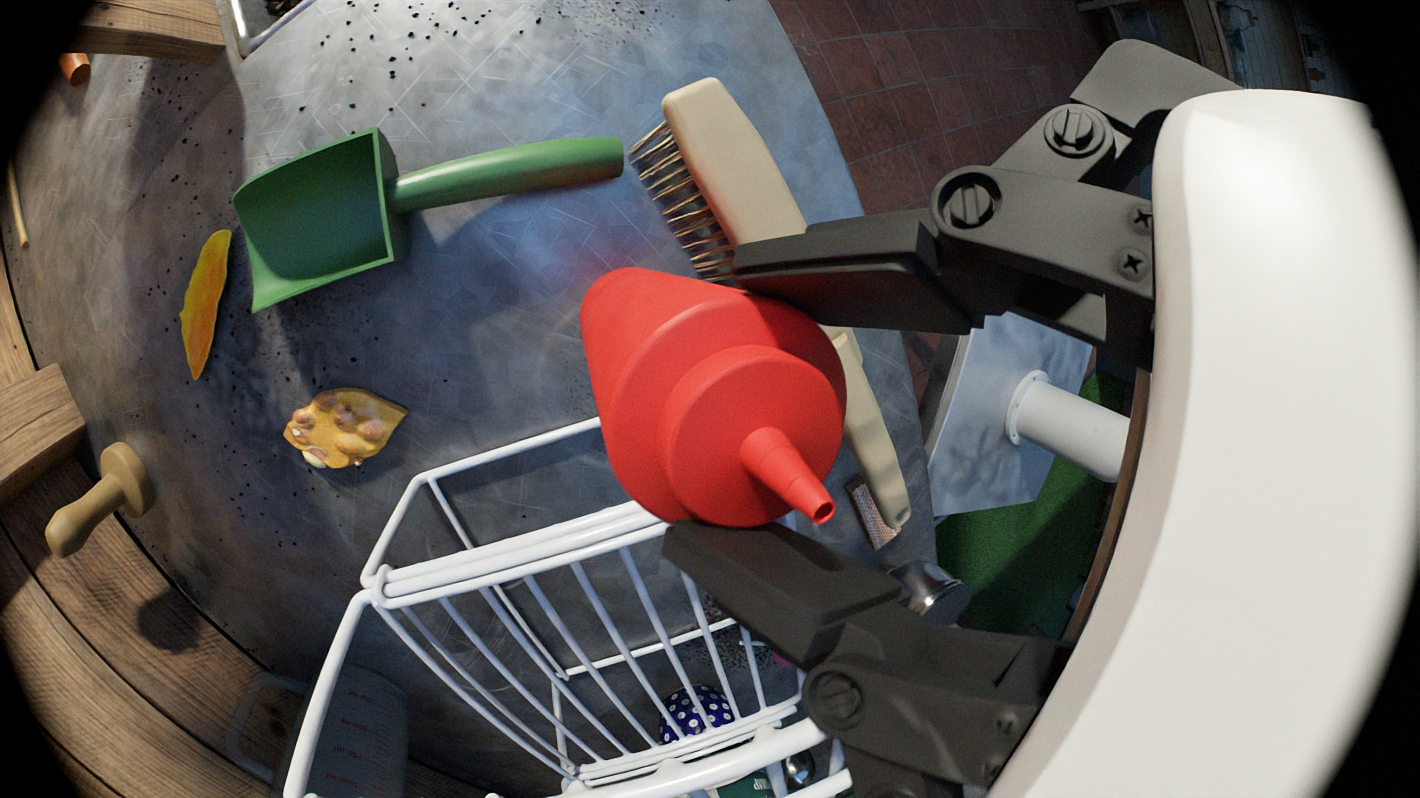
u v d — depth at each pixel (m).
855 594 0.061
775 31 0.185
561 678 0.319
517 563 0.140
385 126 0.148
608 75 0.175
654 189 0.204
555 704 0.279
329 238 0.154
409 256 0.180
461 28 0.139
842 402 0.094
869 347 0.284
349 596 0.232
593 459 0.253
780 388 0.075
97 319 0.088
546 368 0.225
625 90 0.181
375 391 0.197
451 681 0.149
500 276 0.200
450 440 0.221
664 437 0.075
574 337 0.224
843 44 0.957
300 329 0.169
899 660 0.050
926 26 0.979
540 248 0.201
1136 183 1.645
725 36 0.180
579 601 0.291
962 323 0.063
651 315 0.086
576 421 0.241
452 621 0.265
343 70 0.124
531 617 0.284
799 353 0.085
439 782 0.322
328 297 0.170
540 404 0.231
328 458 0.192
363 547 0.224
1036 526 2.489
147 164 0.079
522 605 0.278
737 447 0.077
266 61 0.098
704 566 0.069
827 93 1.014
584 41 0.163
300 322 0.168
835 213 0.240
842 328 0.200
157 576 0.149
